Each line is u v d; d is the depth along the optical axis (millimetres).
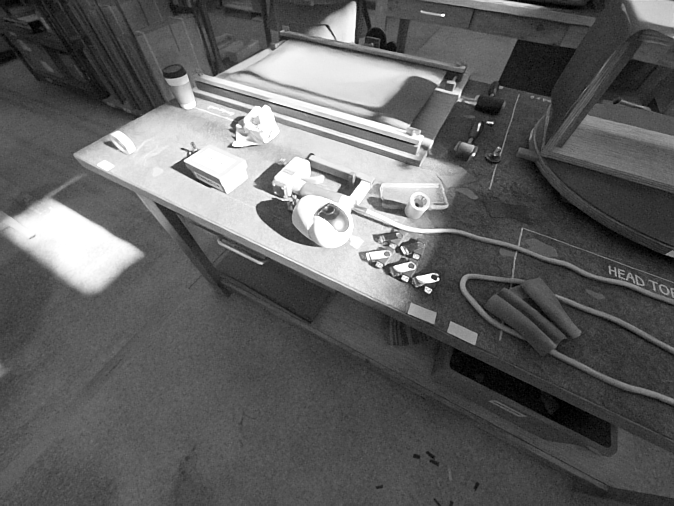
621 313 453
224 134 754
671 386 387
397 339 1117
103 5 1803
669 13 462
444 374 898
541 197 616
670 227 506
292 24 1809
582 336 430
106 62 2079
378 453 1030
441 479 985
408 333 1122
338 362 1222
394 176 654
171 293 1415
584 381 391
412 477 988
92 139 2226
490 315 450
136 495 951
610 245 537
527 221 571
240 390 1153
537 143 661
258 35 3679
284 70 920
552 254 523
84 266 1507
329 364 1217
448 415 1104
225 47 2693
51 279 1457
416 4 1638
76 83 2609
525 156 648
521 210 589
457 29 3892
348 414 1104
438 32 3807
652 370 400
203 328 1308
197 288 1433
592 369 392
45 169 1999
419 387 1020
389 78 890
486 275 485
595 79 493
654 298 466
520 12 1441
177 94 788
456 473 995
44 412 1095
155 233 1648
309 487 970
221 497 952
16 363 1204
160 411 1104
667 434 353
